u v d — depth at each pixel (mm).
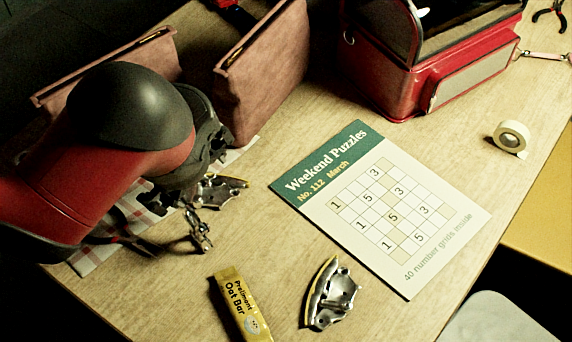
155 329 722
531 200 1174
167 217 817
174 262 778
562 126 935
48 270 763
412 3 751
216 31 1041
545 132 926
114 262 774
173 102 481
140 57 775
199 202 814
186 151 548
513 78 995
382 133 914
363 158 879
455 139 912
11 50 2039
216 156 719
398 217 821
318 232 810
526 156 895
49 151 448
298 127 917
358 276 773
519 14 908
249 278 768
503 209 838
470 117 939
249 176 861
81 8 2178
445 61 863
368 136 904
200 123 572
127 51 766
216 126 601
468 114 943
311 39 1034
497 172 877
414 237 803
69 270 765
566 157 1241
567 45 1054
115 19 2139
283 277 770
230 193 834
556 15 1106
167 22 1054
